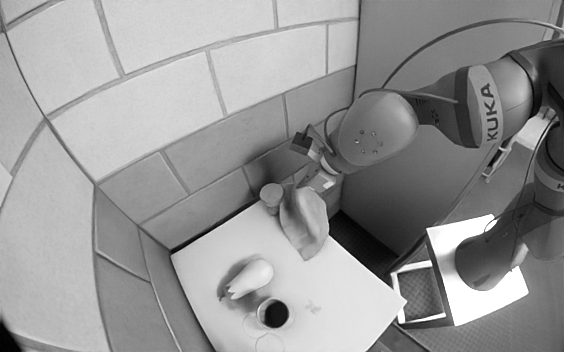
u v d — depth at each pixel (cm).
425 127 70.7
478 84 23.8
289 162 83.9
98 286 17.8
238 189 70.5
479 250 50.2
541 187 27.9
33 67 16.8
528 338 51.6
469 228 68.4
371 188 111.6
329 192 128.0
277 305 42.8
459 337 71.5
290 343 35.4
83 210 24.8
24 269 6.5
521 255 38.4
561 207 23.4
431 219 85.3
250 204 78.9
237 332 36.8
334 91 82.9
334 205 145.0
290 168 86.3
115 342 12.4
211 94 48.6
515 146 203.8
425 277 109.0
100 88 29.3
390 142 32.2
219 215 69.3
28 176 13.4
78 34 21.8
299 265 53.0
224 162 60.9
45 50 17.8
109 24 25.5
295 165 87.8
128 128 36.6
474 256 51.2
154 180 46.1
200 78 44.7
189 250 54.7
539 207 28.6
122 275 25.6
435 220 83.5
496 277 43.1
